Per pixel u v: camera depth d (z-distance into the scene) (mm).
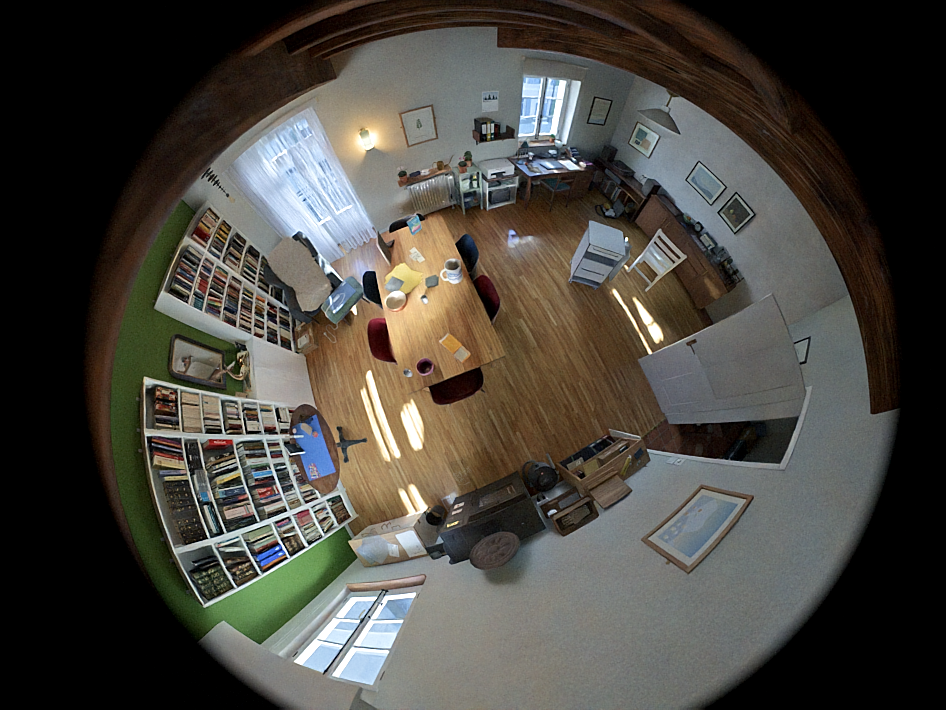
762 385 1032
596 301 2940
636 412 2582
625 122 2146
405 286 2109
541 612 682
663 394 2445
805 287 930
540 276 3016
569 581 852
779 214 887
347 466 2387
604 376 2693
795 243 845
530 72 1292
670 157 1984
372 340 2015
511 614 729
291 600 697
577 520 1392
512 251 3117
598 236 2178
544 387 2659
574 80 1419
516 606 787
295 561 1092
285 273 2237
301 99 662
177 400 567
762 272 1599
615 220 3380
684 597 353
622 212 3183
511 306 2899
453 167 2599
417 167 2404
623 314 2903
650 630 297
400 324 2023
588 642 383
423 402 2606
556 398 2629
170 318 617
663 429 2520
